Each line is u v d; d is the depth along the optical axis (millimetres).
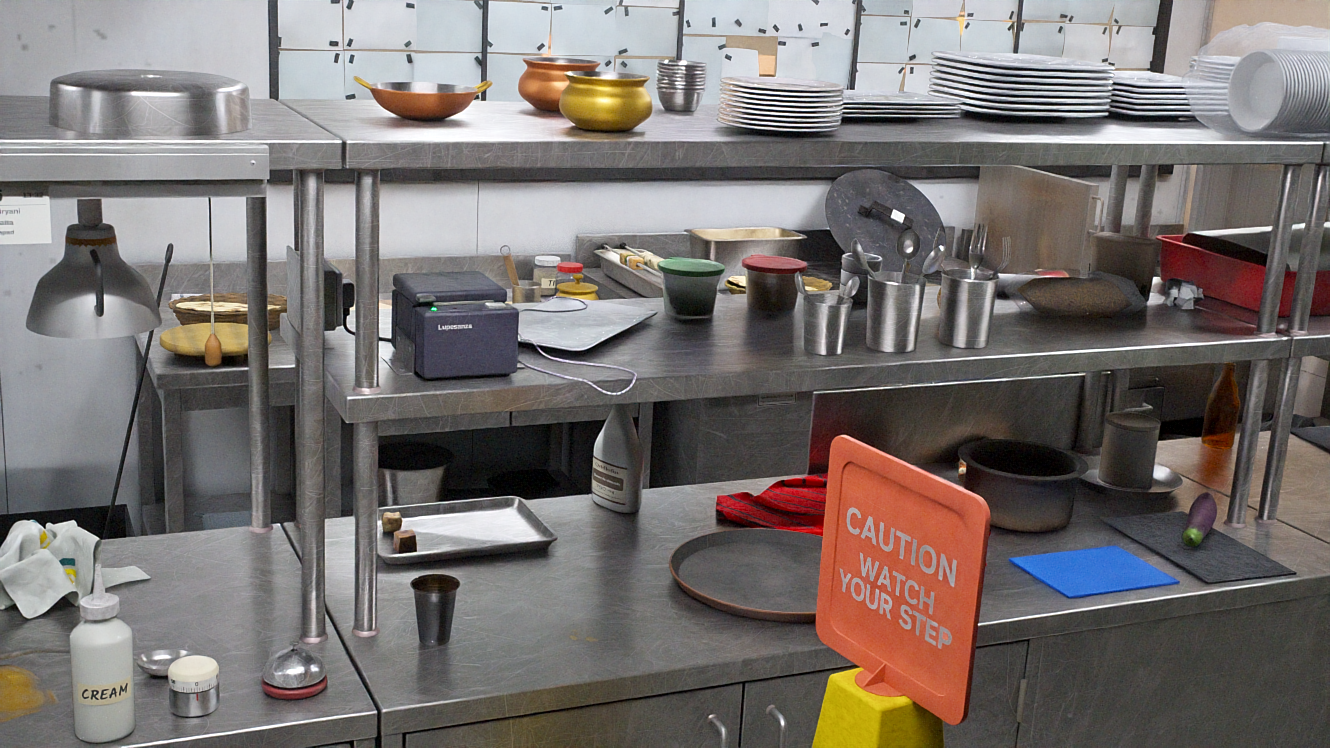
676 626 2306
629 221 4603
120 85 1942
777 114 2288
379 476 3873
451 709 2049
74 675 1873
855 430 3028
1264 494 2876
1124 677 2529
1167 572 2621
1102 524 2831
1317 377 4903
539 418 3865
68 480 4155
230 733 1935
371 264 2080
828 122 2373
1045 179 4655
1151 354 2642
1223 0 5180
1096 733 2537
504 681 2106
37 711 1959
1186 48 5245
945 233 4803
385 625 2256
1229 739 2667
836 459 1766
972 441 3148
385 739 2026
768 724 2268
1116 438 2996
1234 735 2669
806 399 3946
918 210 4813
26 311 4001
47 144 1869
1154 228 5329
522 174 4394
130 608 2266
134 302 2094
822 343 2450
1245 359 2731
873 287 2489
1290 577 2627
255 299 2473
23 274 3975
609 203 4563
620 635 2266
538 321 2545
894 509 1692
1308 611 2661
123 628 1884
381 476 3869
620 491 2740
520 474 4425
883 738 1684
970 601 1597
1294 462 3261
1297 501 3015
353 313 2561
